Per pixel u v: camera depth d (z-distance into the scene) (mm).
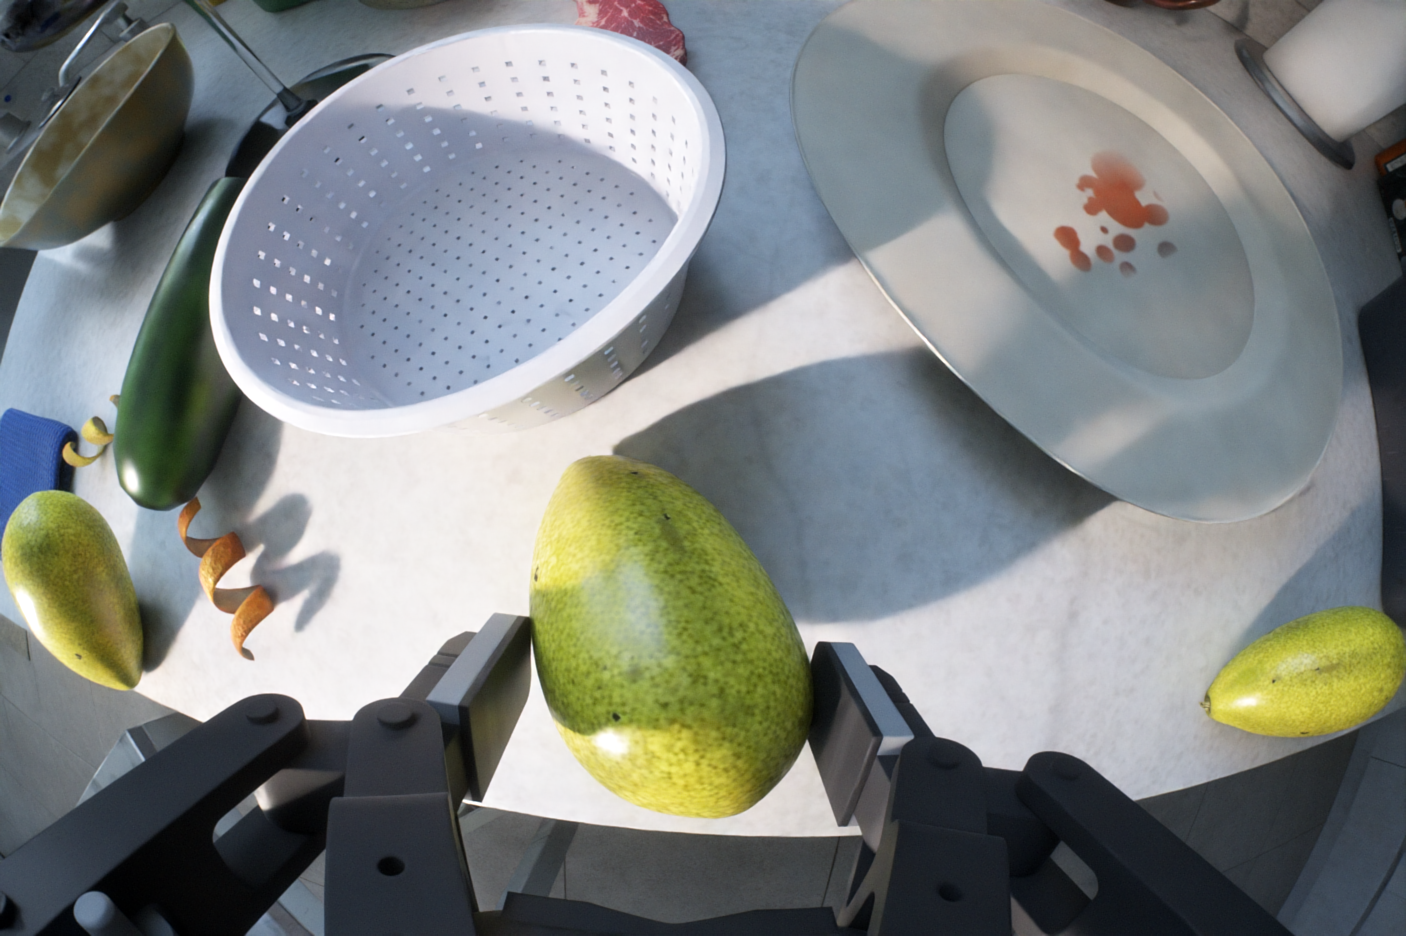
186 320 107
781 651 91
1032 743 145
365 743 54
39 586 86
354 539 146
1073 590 147
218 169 151
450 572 146
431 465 147
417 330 143
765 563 146
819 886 1029
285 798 51
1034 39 138
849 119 131
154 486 113
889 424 148
